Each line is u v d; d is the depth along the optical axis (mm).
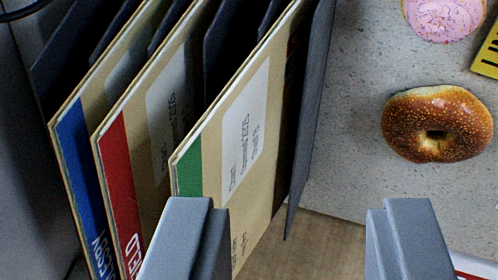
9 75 647
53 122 510
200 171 543
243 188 664
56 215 809
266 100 614
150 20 584
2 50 627
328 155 821
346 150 805
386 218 90
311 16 628
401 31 656
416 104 682
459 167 767
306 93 629
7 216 706
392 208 89
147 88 544
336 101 751
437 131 737
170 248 82
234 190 642
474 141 688
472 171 765
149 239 672
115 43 554
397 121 702
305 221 951
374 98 730
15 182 705
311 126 743
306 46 653
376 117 750
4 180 684
